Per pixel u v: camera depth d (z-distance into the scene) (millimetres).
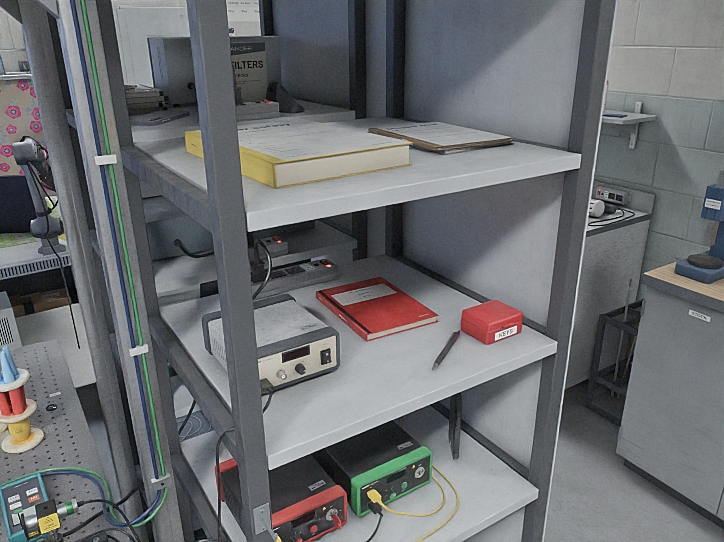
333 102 1537
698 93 2505
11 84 3059
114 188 841
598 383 3089
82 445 1278
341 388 895
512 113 1037
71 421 1357
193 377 930
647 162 2763
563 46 922
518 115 1027
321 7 1488
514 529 1280
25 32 1147
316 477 1064
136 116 1283
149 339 946
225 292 653
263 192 710
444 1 1119
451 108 1166
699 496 2155
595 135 901
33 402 1278
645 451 2311
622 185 2897
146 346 938
